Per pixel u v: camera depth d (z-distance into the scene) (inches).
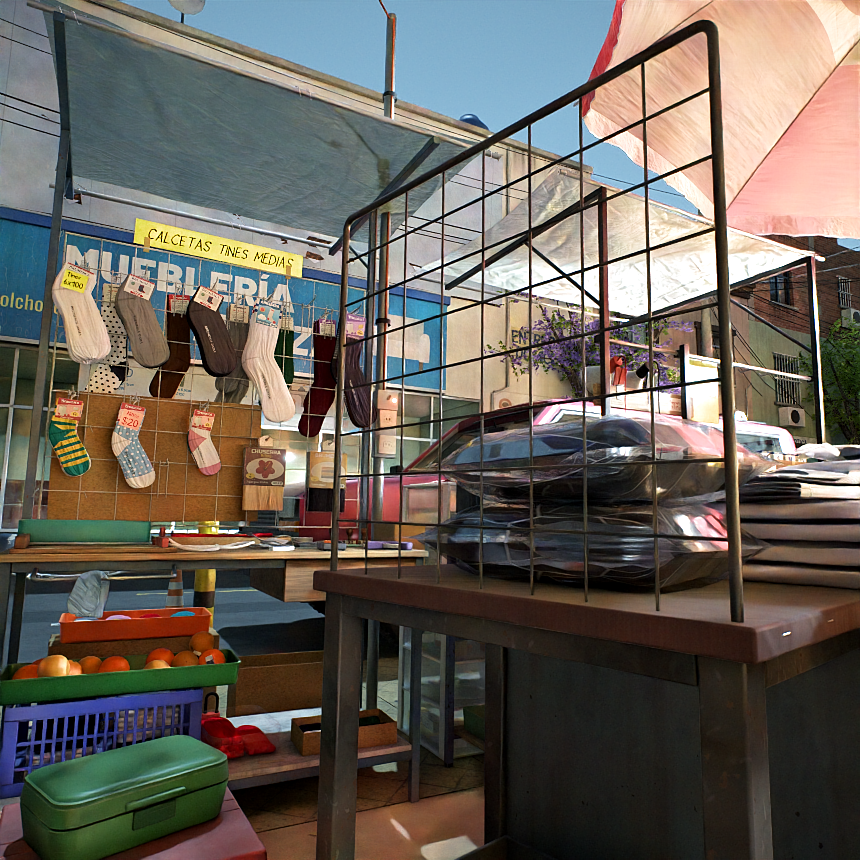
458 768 83.93
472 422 222.50
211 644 73.21
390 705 111.52
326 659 26.84
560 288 137.50
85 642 78.23
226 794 34.62
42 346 76.88
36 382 76.19
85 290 76.66
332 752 25.89
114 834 28.18
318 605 199.22
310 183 95.67
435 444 227.21
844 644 19.83
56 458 76.35
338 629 26.45
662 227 109.32
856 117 107.64
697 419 102.15
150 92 76.88
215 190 98.91
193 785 30.87
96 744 62.22
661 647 15.94
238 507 85.58
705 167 111.15
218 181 95.75
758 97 102.53
